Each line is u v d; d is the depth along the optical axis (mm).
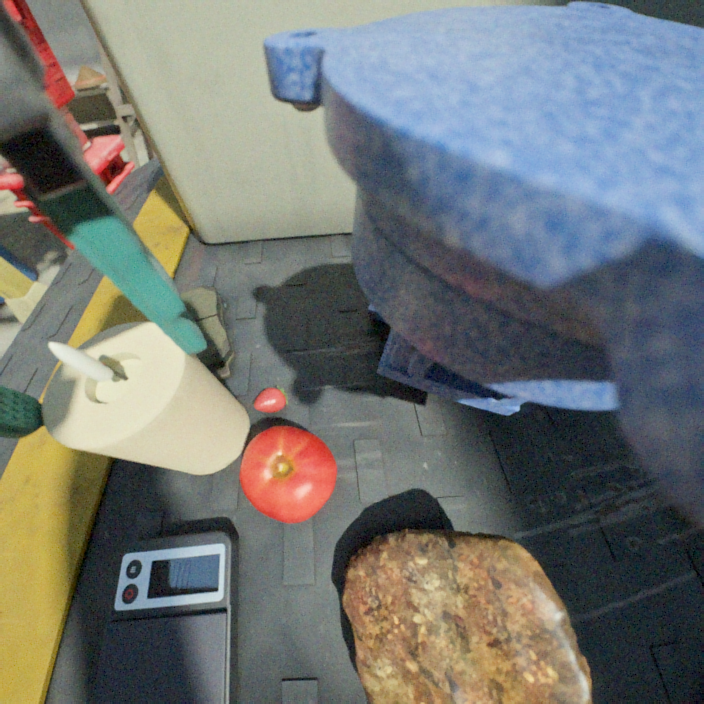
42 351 263
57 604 147
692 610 132
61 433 99
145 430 101
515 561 105
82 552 162
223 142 223
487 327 57
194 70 181
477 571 110
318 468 133
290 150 232
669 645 126
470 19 70
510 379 65
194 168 240
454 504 168
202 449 145
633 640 129
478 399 115
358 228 82
